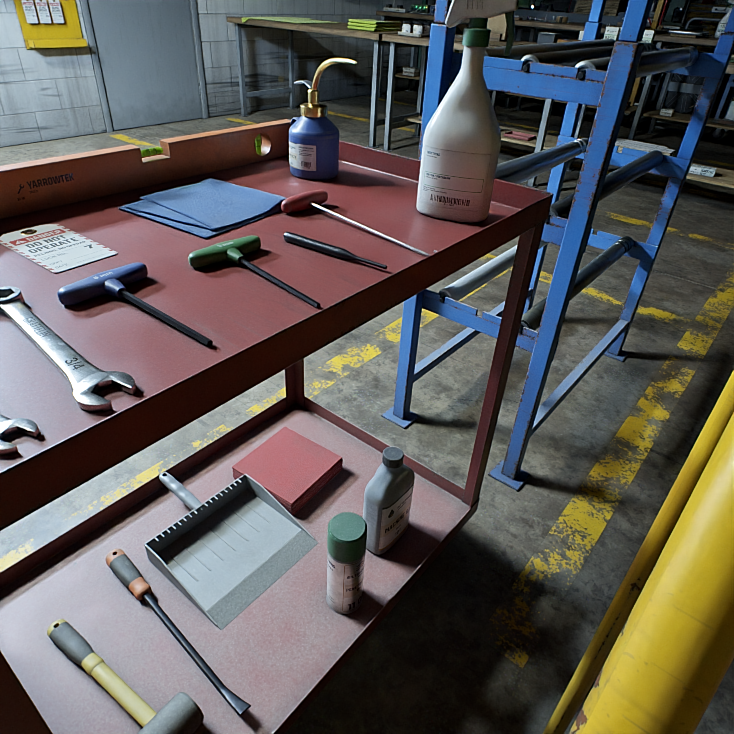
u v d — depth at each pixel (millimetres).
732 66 2812
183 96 4861
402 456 991
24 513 331
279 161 1009
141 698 826
